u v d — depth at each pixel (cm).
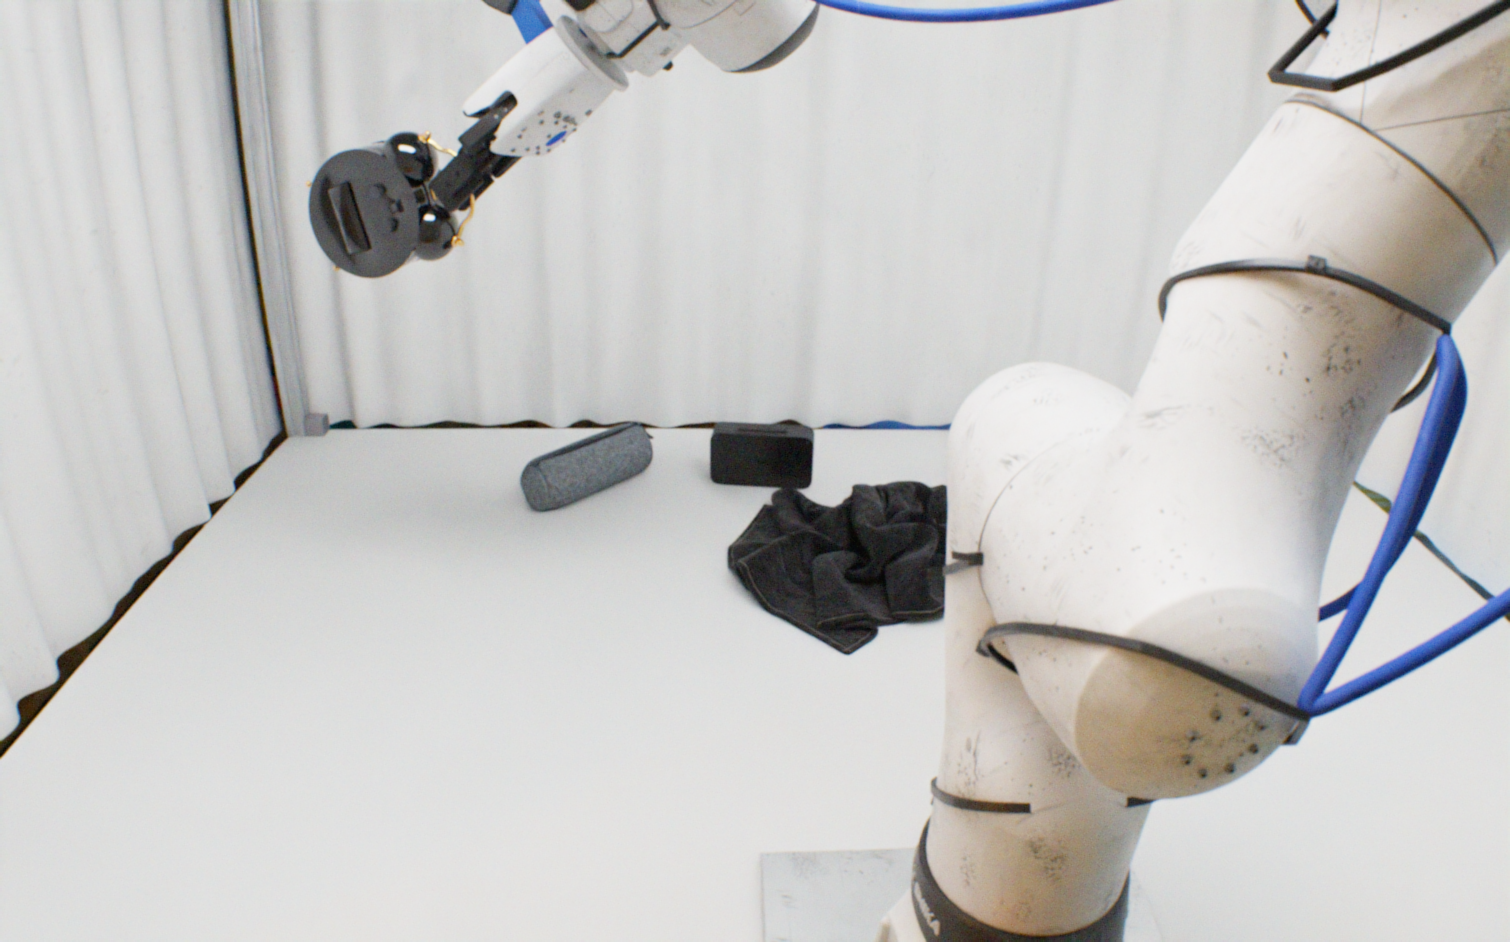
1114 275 131.6
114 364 91.5
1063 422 39.4
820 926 60.4
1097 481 33.2
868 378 137.4
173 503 105.4
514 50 116.9
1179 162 125.1
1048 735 42.6
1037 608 33.2
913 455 131.3
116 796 67.7
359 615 93.4
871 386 138.3
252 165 116.0
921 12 43.7
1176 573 29.3
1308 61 118.1
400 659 87.2
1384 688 83.6
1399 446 119.1
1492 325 98.4
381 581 99.3
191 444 106.1
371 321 131.5
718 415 140.1
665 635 92.3
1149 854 66.7
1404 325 30.3
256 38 110.4
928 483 123.5
